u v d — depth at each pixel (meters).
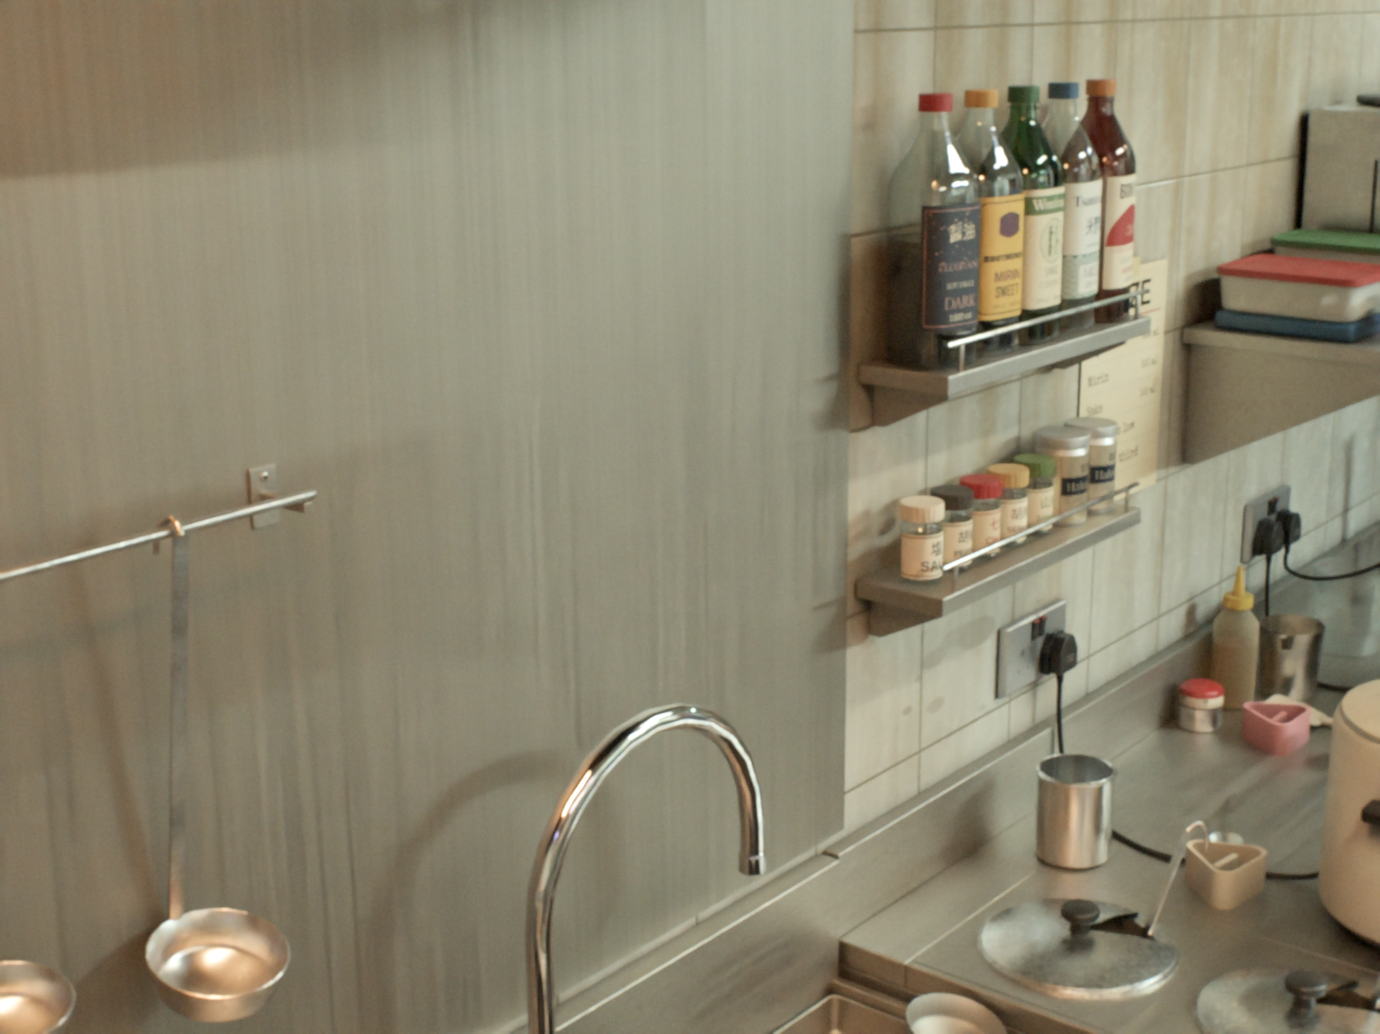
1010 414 2.201
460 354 1.505
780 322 1.825
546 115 1.536
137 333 1.270
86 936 1.315
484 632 1.577
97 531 1.270
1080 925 2.008
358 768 1.491
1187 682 2.614
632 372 1.669
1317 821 2.320
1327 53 2.759
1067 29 2.163
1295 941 2.030
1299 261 2.544
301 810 1.451
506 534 1.578
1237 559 2.793
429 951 1.586
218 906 1.402
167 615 1.326
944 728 2.199
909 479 2.054
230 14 1.286
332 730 1.463
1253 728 2.556
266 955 1.373
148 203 1.260
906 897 2.142
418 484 1.492
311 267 1.375
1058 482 2.173
